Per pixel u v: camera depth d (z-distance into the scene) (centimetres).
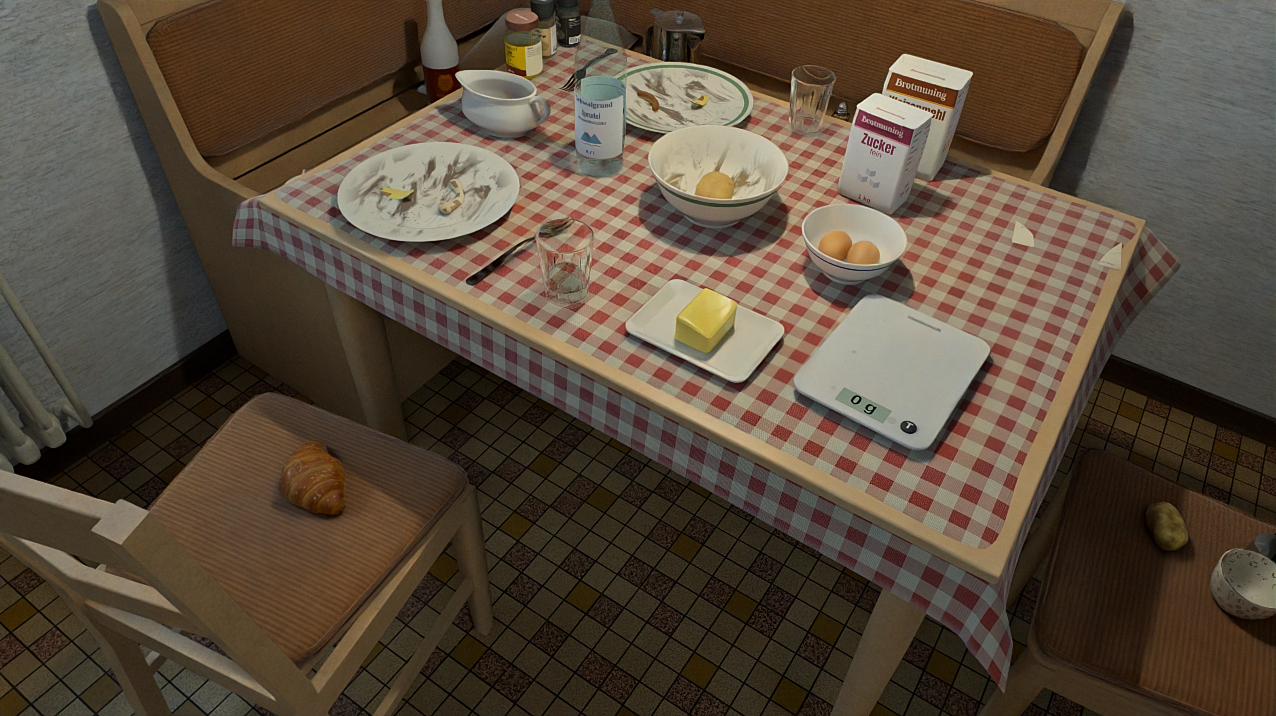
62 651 152.7
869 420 95.5
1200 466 192.9
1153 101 171.9
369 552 116.6
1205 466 193.0
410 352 183.8
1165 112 171.9
